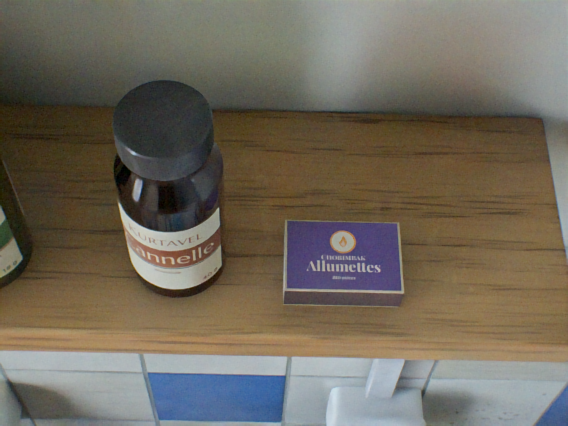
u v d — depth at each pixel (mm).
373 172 461
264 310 420
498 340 416
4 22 430
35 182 452
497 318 421
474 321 420
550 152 513
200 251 389
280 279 428
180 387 800
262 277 429
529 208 453
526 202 455
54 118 473
